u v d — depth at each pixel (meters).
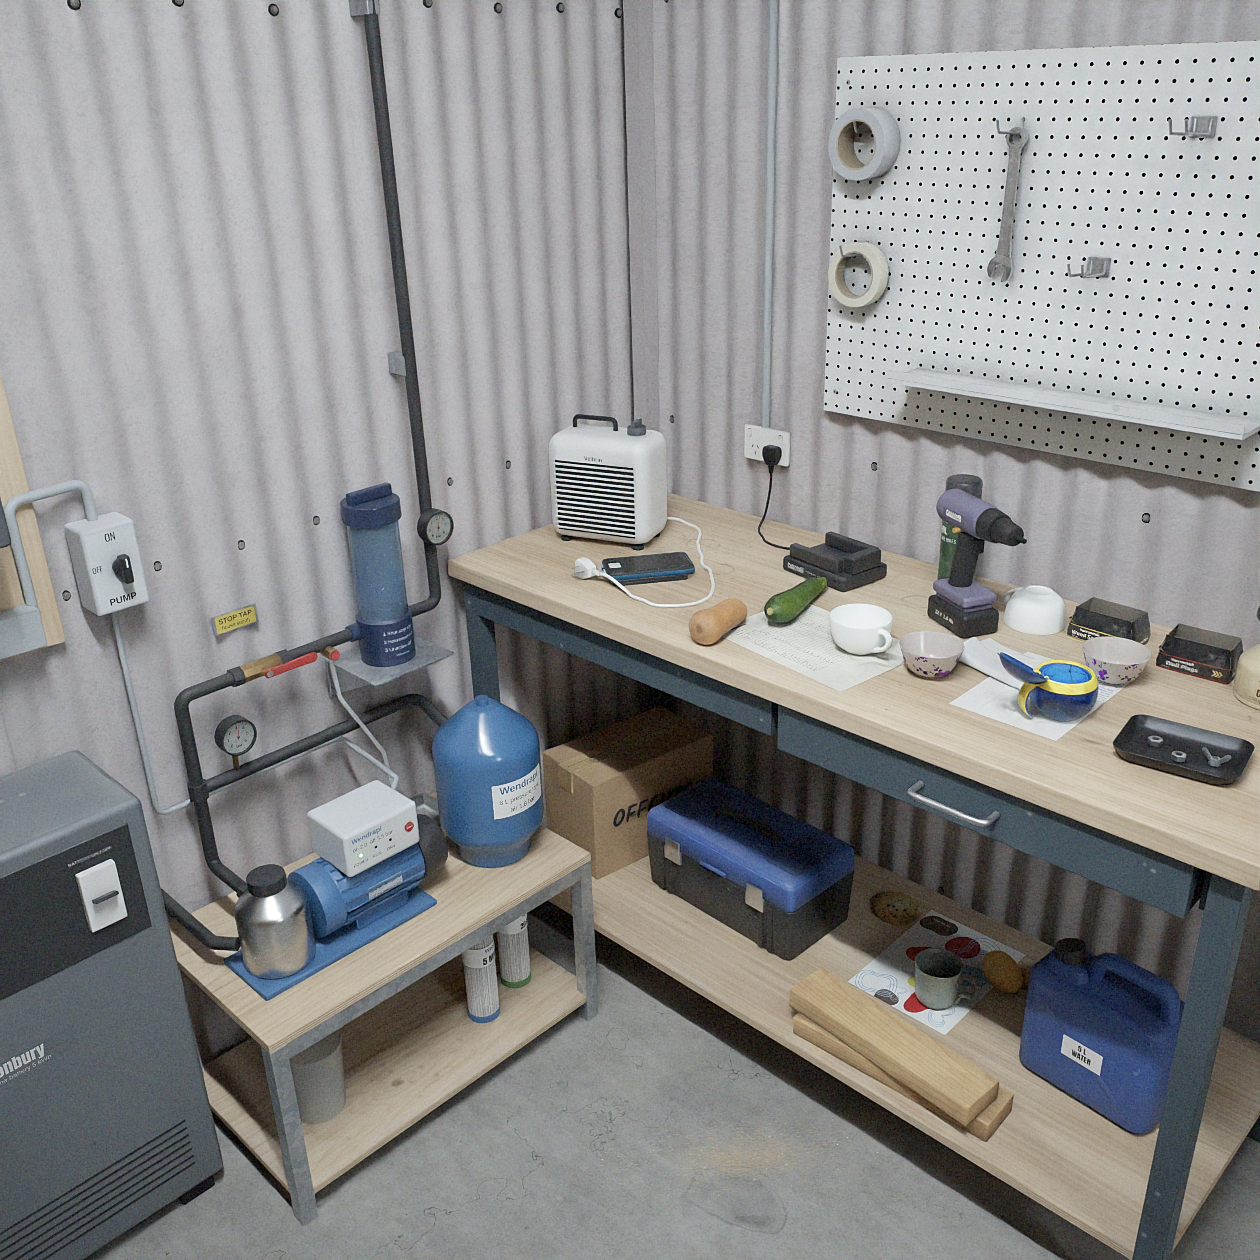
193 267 1.921
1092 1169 1.907
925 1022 2.211
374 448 2.252
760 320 2.435
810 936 2.395
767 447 2.477
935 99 2.004
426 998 2.473
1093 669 1.828
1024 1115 2.009
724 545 2.435
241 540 2.112
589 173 2.434
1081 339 1.959
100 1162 1.939
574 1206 2.083
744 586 2.237
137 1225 2.073
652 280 2.596
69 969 1.807
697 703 2.048
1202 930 1.518
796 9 2.171
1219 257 1.776
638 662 2.123
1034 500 2.134
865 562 2.199
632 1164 2.160
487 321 2.346
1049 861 1.637
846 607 1.995
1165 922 2.235
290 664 2.119
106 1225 1.981
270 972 2.008
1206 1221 2.021
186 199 1.883
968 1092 1.959
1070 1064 2.013
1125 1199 1.855
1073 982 1.989
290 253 2.025
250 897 1.997
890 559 2.339
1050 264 1.956
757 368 2.489
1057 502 2.123
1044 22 1.869
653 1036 2.447
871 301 2.176
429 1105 2.213
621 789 2.590
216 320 1.963
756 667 1.930
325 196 2.039
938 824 2.531
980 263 2.039
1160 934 2.249
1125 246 1.865
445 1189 2.123
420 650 2.307
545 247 2.402
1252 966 2.141
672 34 2.367
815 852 2.393
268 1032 1.922
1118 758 1.646
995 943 2.405
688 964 2.375
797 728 1.891
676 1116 2.257
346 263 2.095
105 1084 1.906
